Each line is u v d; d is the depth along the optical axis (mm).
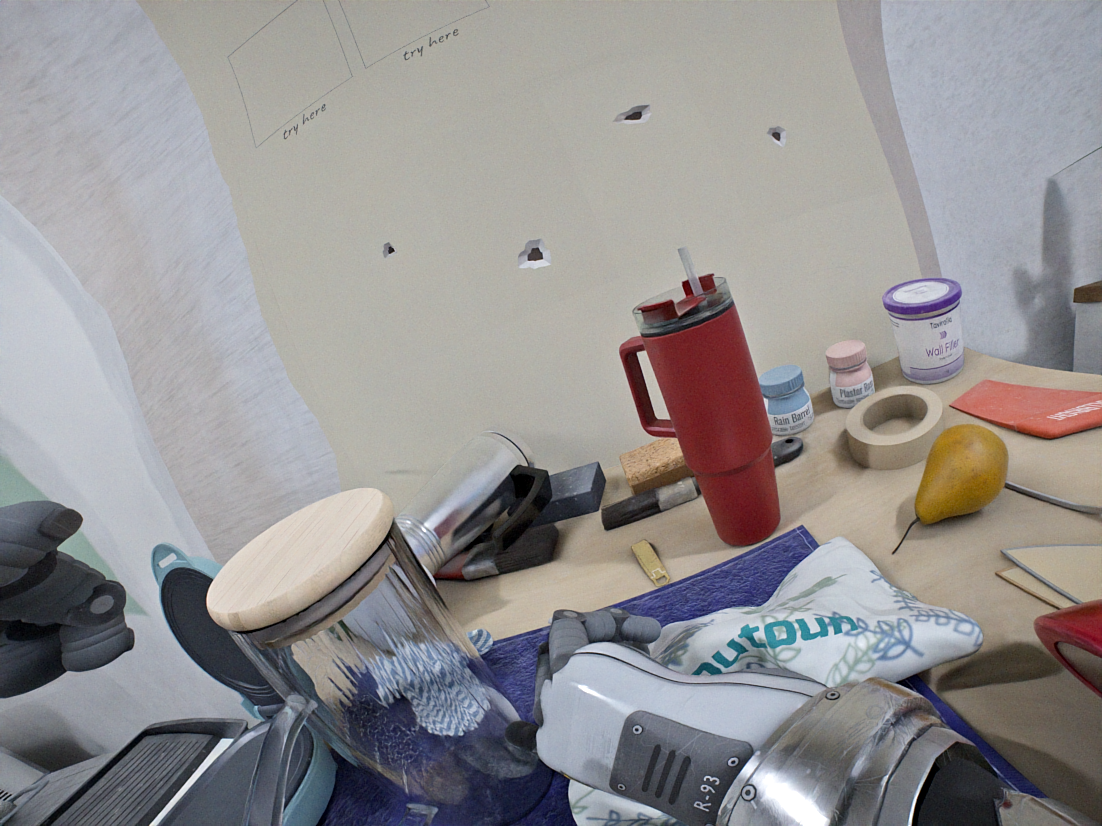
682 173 525
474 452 537
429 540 459
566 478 576
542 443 648
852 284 533
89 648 100
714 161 515
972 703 163
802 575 280
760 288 554
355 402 663
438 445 667
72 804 632
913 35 423
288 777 215
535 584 450
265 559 185
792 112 475
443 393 643
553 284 584
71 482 855
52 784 783
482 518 507
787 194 513
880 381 497
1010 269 486
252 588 159
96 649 100
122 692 1157
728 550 379
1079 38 419
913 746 66
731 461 341
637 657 133
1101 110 433
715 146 508
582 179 542
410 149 550
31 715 1236
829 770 65
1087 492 227
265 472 724
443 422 655
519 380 626
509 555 487
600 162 533
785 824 64
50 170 605
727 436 336
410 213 576
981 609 192
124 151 578
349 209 581
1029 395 311
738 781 81
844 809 62
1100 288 452
